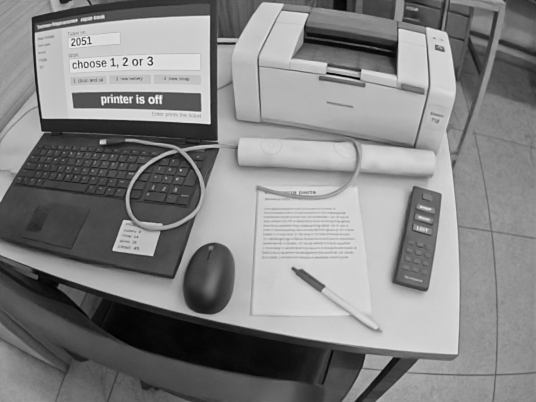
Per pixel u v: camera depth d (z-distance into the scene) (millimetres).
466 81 2087
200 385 232
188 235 558
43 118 687
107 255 530
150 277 527
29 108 807
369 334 464
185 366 239
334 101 626
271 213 588
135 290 514
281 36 628
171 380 235
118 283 521
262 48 613
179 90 618
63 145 681
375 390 722
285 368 701
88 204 589
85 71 626
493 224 1440
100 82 632
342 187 595
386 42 629
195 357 722
